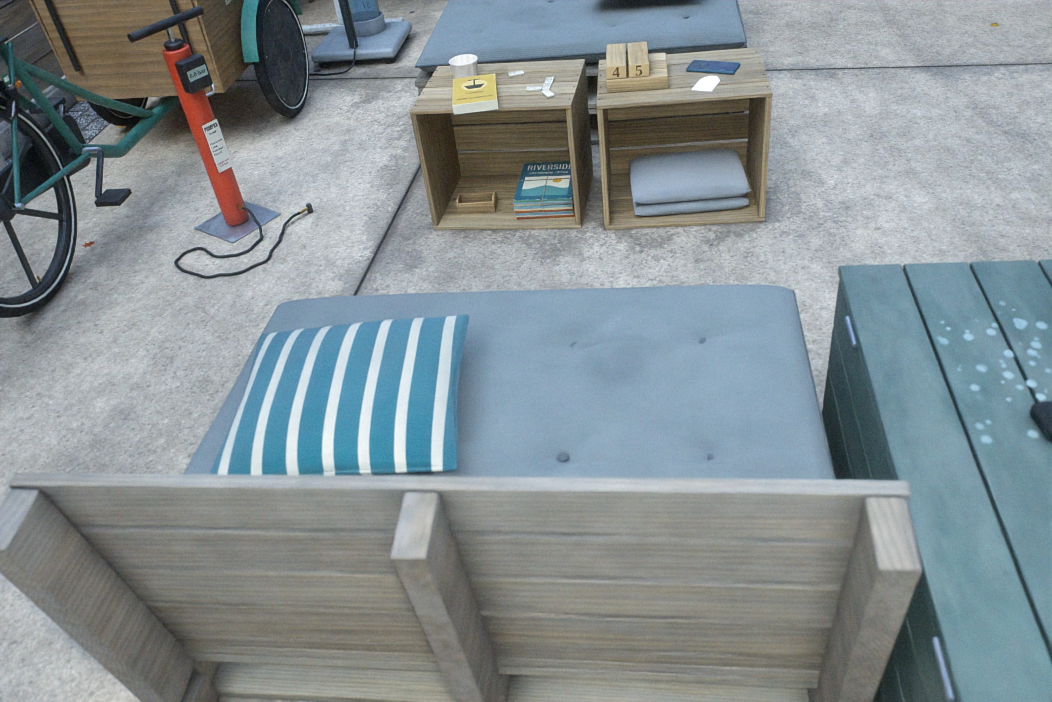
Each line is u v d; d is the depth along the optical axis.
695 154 2.969
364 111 3.840
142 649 1.469
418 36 4.527
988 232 2.601
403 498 1.146
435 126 2.920
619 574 1.257
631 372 1.693
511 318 1.872
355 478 1.174
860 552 1.087
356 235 3.006
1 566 1.207
